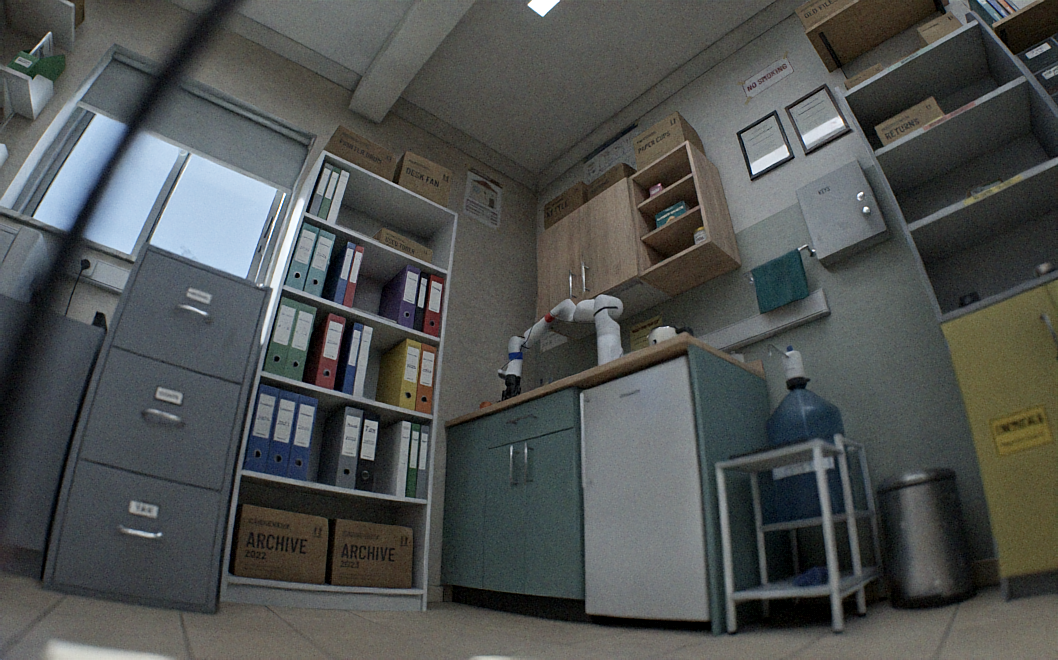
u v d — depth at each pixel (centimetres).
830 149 191.9
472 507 210.5
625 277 225.4
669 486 142.0
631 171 261.0
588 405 179.4
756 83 234.6
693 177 213.7
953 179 144.1
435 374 217.6
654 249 235.4
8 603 58.1
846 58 191.6
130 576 92.0
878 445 145.3
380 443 209.8
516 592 172.6
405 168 249.6
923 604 96.9
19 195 142.0
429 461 198.7
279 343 172.1
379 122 281.8
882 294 159.4
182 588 100.1
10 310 96.1
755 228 212.8
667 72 278.6
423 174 256.3
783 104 218.1
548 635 128.7
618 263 231.9
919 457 133.1
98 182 24.1
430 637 118.4
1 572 77.0
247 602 131.3
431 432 204.7
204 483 114.9
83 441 95.2
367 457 181.2
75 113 166.4
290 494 179.5
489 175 339.5
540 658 98.4
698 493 134.0
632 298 239.7
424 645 107.0
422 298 226.8
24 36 142.7
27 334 19.1
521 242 338.0
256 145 228.2
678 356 161.9
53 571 79.1
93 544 88.4
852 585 104.1
